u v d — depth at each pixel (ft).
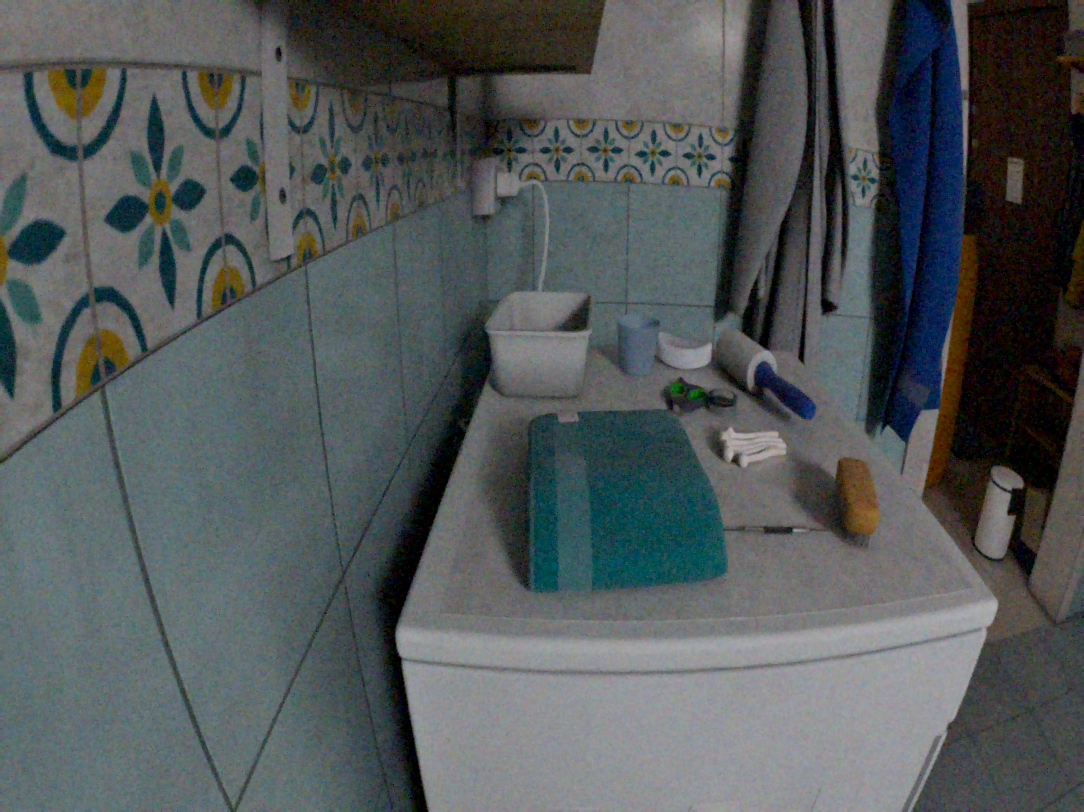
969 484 7.402
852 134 3.347
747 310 3.763
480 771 1.365
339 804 1.252
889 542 1.456
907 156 3.091
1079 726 3.230
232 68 0.793
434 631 1.245
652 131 3.457
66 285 0.467
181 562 0.718
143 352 0.629
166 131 0.635
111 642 0.539
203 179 0.746
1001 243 8.135
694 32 3.251
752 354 2.380
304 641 1.142
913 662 1.218
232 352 0.878
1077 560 4.223
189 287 0.734
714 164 3.490
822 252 3.294
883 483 1.743
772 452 1.923
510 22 1.539
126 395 0.598
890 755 1.326
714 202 3.568
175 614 0.692
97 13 0.447
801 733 1.290
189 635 0.724
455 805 1.418
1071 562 4.304
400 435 1.911
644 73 3.354
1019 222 7.496
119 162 0.542
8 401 0.377
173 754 0.640
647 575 1.312
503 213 3.668
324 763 1.191
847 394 3.891
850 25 3.121
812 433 2.093
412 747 1.958
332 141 1.243
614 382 2.553
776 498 1.702
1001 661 4.309
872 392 3.873
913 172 3.058
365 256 1.533
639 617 1.282
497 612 1.302
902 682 1.239
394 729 1.757
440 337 2.484
